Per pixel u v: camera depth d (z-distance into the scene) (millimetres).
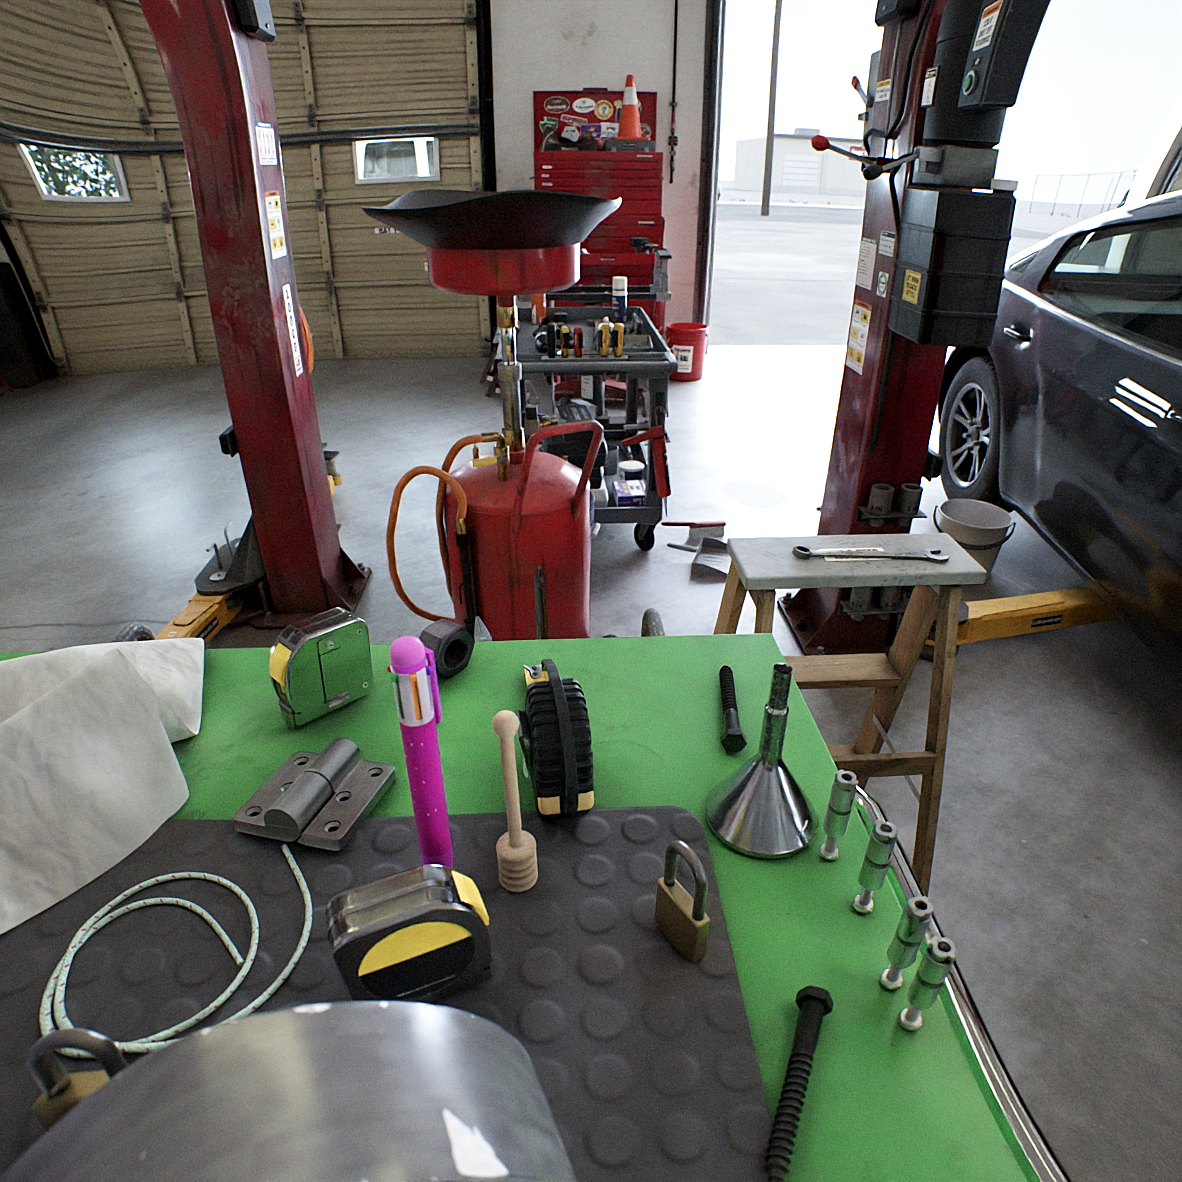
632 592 2822
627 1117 291
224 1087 164
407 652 317
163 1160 154
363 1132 160
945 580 1113
